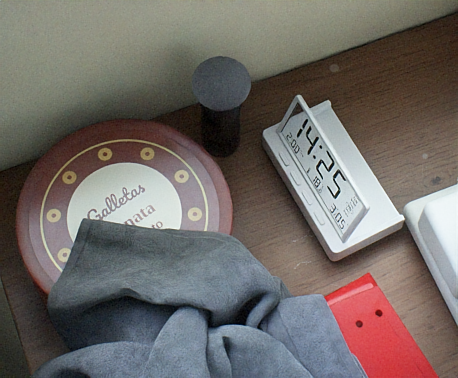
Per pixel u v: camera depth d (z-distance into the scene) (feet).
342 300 3.217
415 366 3.128
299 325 3.158
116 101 3.609
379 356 3.133
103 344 3.114
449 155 3.705
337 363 3.080
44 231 3.304
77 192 3.365
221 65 3.392
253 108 3.783
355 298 3.215
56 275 3.239
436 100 3.803
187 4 3.308
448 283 3.345
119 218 3.326
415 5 3.845
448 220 3.314
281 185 3.648
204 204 3.350
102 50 3.336
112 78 3.486
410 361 3.134
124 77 3.508
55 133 3.628
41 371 3.185
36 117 3.504
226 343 3.107
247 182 3.652
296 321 3.167
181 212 3.337
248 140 3.725
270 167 3.678
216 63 3.391
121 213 3.333
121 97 3.601
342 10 3.683
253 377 3.115
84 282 3.168
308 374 3.065
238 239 3.557
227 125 3.503
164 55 3.492
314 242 3.554
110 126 3.468
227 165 3.680
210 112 3.448
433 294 3.475
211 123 3.504
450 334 3.415
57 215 3.329
